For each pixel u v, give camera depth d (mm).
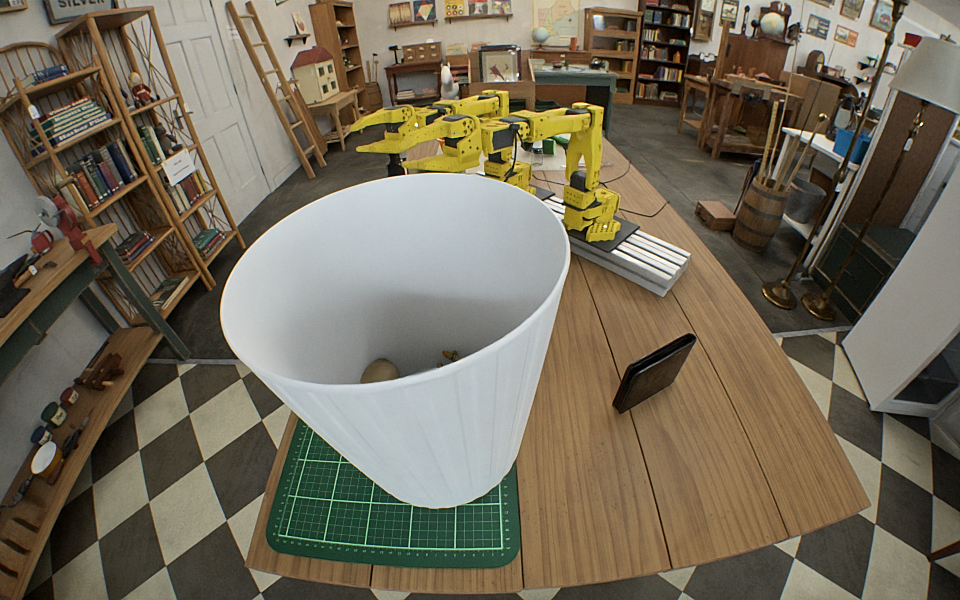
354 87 4779
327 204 320
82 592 682
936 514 704
